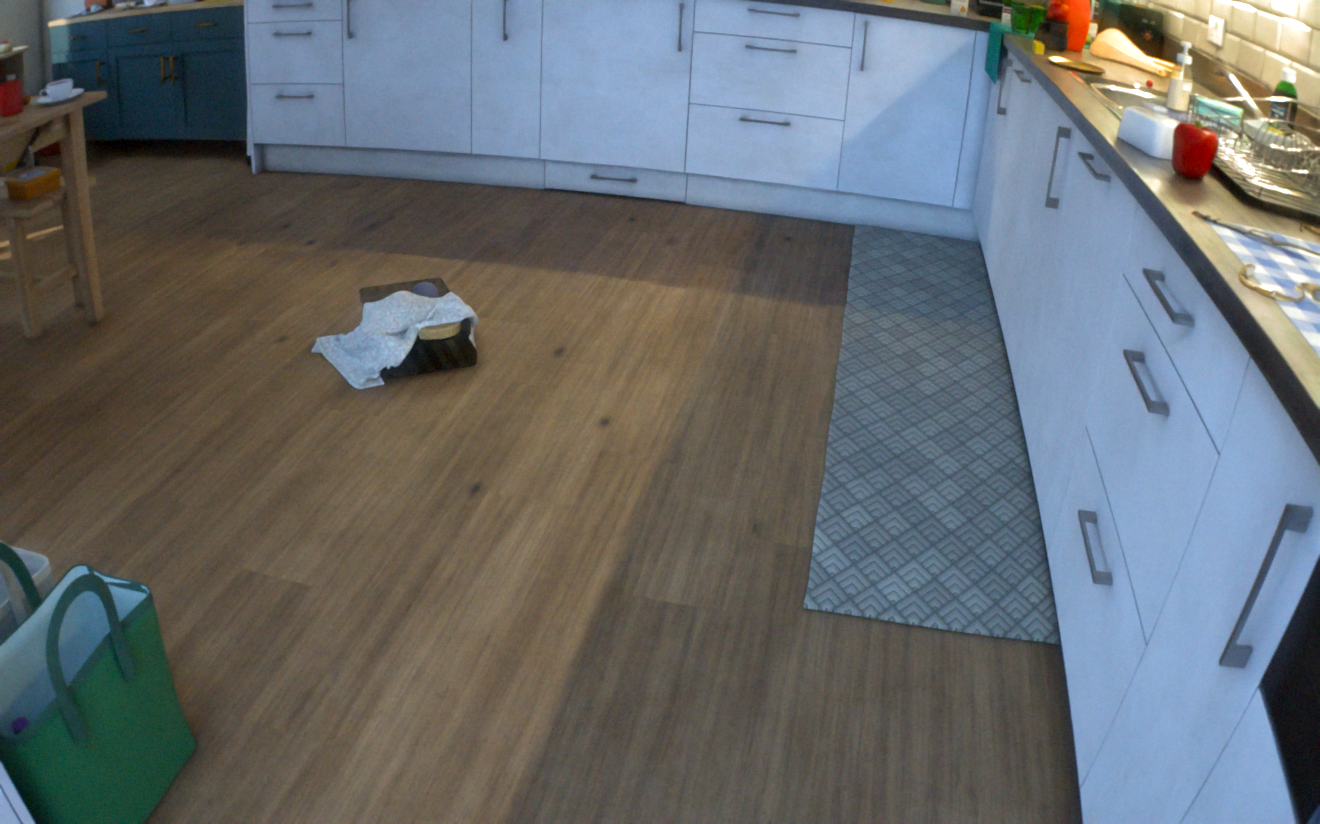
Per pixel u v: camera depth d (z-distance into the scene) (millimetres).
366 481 2210
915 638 1839
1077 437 1731
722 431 2482
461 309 2736
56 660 1096
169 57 4269
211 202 3980
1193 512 1091
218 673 1646
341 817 1405
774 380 2735
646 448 2395
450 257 3441
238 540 1987
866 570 2009
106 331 2842
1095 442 1601
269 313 2984
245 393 2535
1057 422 1910
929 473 2345
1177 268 1257
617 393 2627
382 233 3643
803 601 1926
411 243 3554
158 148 4854
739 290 3287
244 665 1671
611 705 1662
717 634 1833
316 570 1924
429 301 2838
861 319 3113
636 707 1661
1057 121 2199
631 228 3779
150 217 3816
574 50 3795
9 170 4410
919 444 2462
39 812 1115
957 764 1560
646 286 3277
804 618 1882
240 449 2295
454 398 2563
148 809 1336
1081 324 1805
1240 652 852
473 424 2453
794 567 2019
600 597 1911
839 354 2901
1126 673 1231
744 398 2637
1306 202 1434
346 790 1453
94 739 1204
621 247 3590
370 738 1555
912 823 1452
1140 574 1255
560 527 2102
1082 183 1898
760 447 2424
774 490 2263
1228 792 820
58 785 1117
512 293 3178
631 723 1628
